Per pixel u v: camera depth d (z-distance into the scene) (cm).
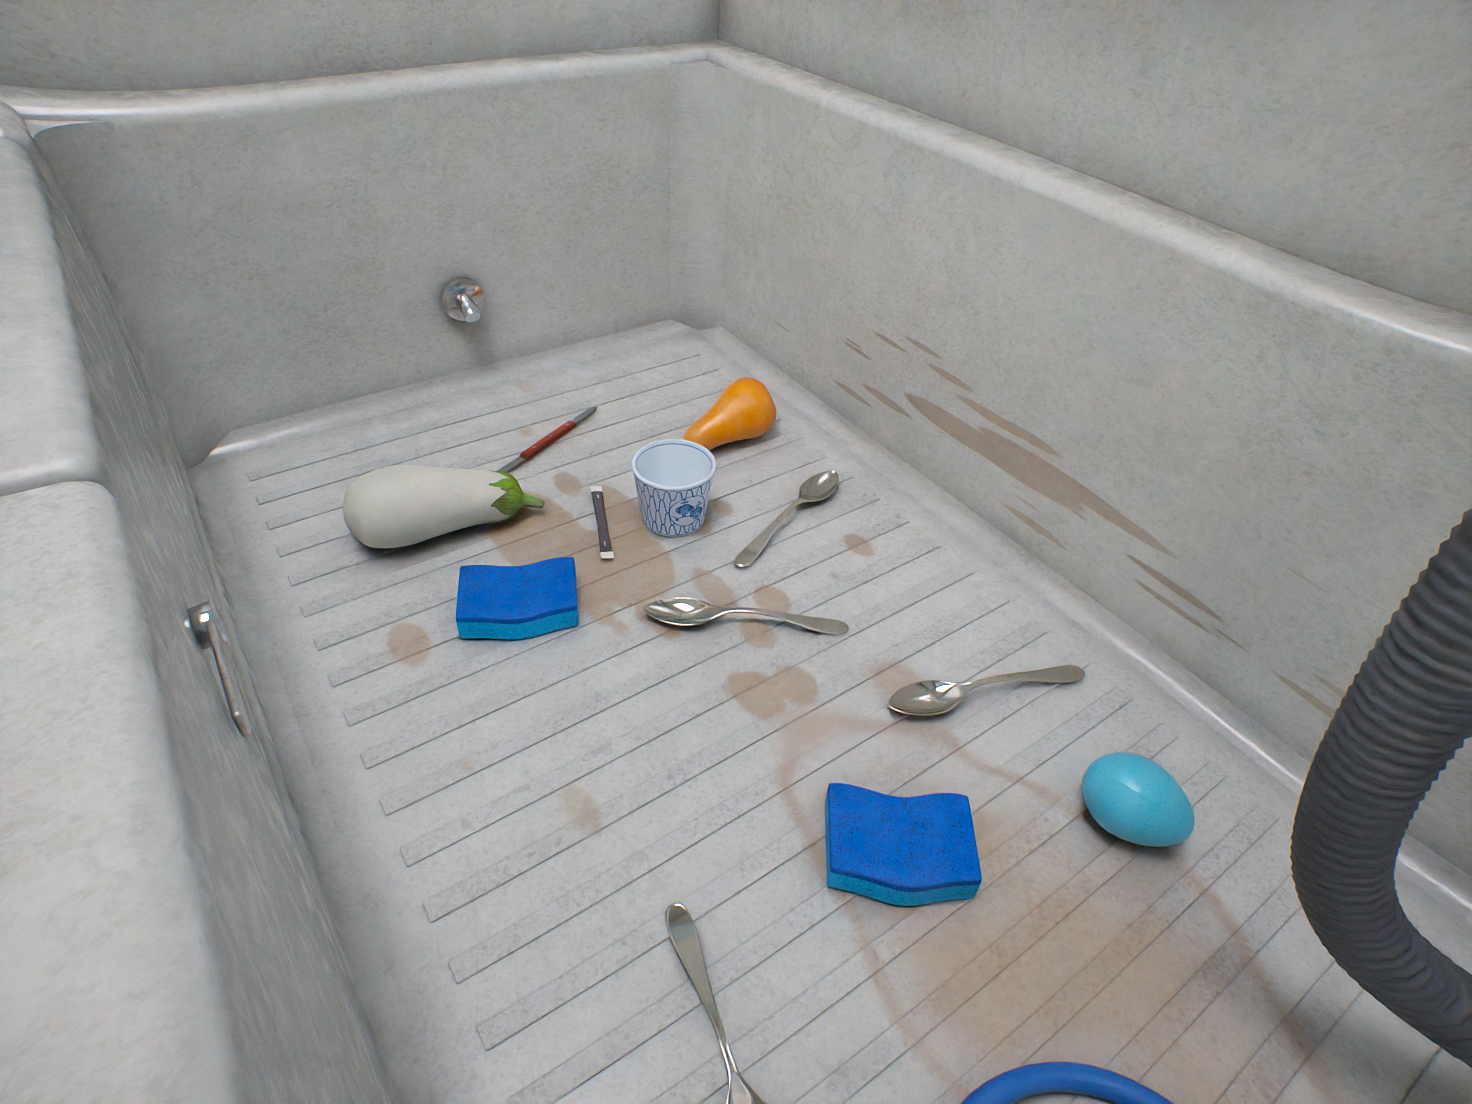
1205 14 57.4
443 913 54.2
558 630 73.3
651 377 107.3
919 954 53.9
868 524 86.8
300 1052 25.5
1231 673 67.7
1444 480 51.0
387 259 90.2
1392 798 34.3
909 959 53.6
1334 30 52.2
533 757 63.7
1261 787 64.5
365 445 92.6
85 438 35.7
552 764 63.3
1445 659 30.1
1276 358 56.9
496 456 92.3
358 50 81.5
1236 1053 50.1
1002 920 55.8
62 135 68.8
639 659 71.4
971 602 78.7
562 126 93.0
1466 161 49.5
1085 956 54.1
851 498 90.0
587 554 81.2
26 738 23.7
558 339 107.6
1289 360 56.2
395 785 61.3
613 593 77.3
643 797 61.3
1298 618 61.5
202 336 83.8
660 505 80.4
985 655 73.6
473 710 66.5
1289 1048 50.4
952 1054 49.3
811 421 101.3
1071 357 70.7
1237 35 56.2
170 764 24.5
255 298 84.8
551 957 52.6
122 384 56.2
